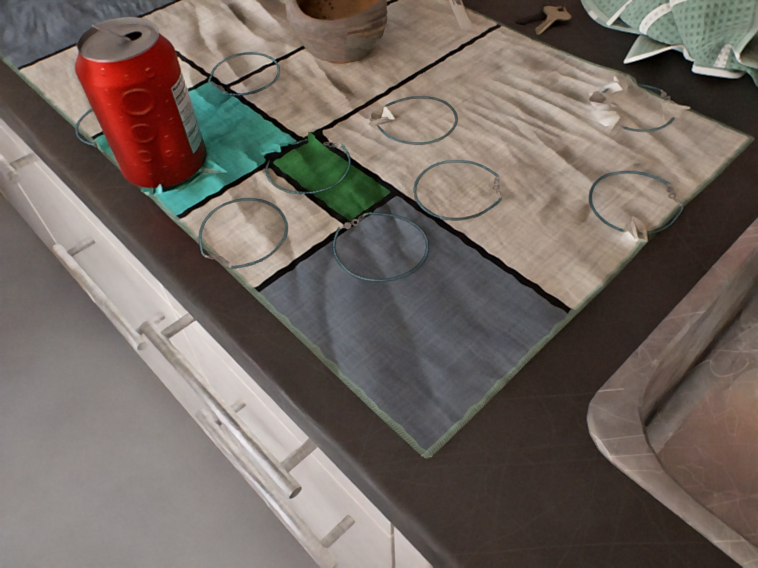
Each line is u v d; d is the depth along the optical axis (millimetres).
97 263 881
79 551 1150
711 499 491
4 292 1536
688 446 519
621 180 471
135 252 467
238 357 404
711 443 520
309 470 568
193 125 459
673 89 541
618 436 344
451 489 330
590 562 306
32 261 1597
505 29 607
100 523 1180
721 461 510
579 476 332
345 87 555
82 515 1190
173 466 1246
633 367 370
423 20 622
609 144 497
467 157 492
